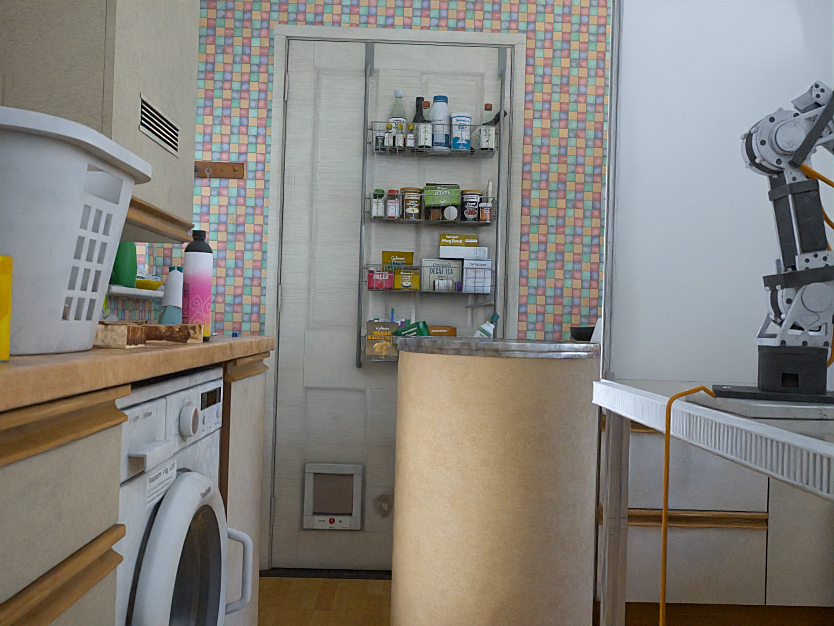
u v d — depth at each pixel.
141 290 2.265
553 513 1.920
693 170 1.690
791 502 2.336
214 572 1.440
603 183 2.916
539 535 1.904
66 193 0.847
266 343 1.868
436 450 1.950
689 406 1.163
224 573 1.459
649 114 1.687
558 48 2.917
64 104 1.428
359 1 2.903
